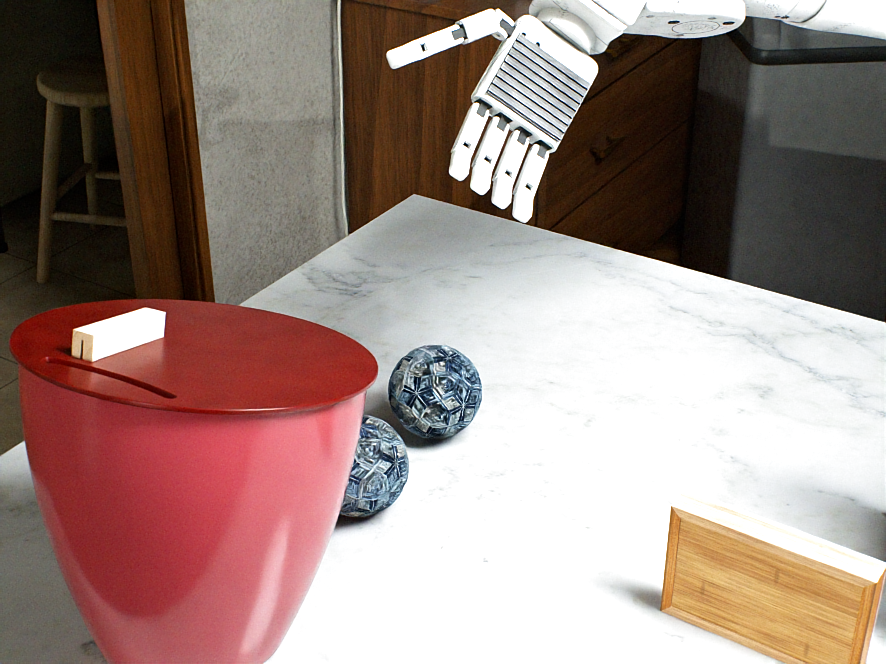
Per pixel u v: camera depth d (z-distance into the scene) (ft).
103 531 2.799
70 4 10.804
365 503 3.542
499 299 4.711
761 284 8.941
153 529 2.766
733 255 8.840
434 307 4.663
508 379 4.266
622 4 3.496
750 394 4.189
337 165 8.839
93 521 2.798
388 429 3.602
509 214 8.280
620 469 3.856
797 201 8.651
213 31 7.444
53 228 9.772
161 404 2.635
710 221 9.262
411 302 4.694
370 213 8.882
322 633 3.285
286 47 8.039
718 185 9.028
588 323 4.567
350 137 8.687
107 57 7.133
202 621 2.921
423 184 8.537
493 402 4.154
